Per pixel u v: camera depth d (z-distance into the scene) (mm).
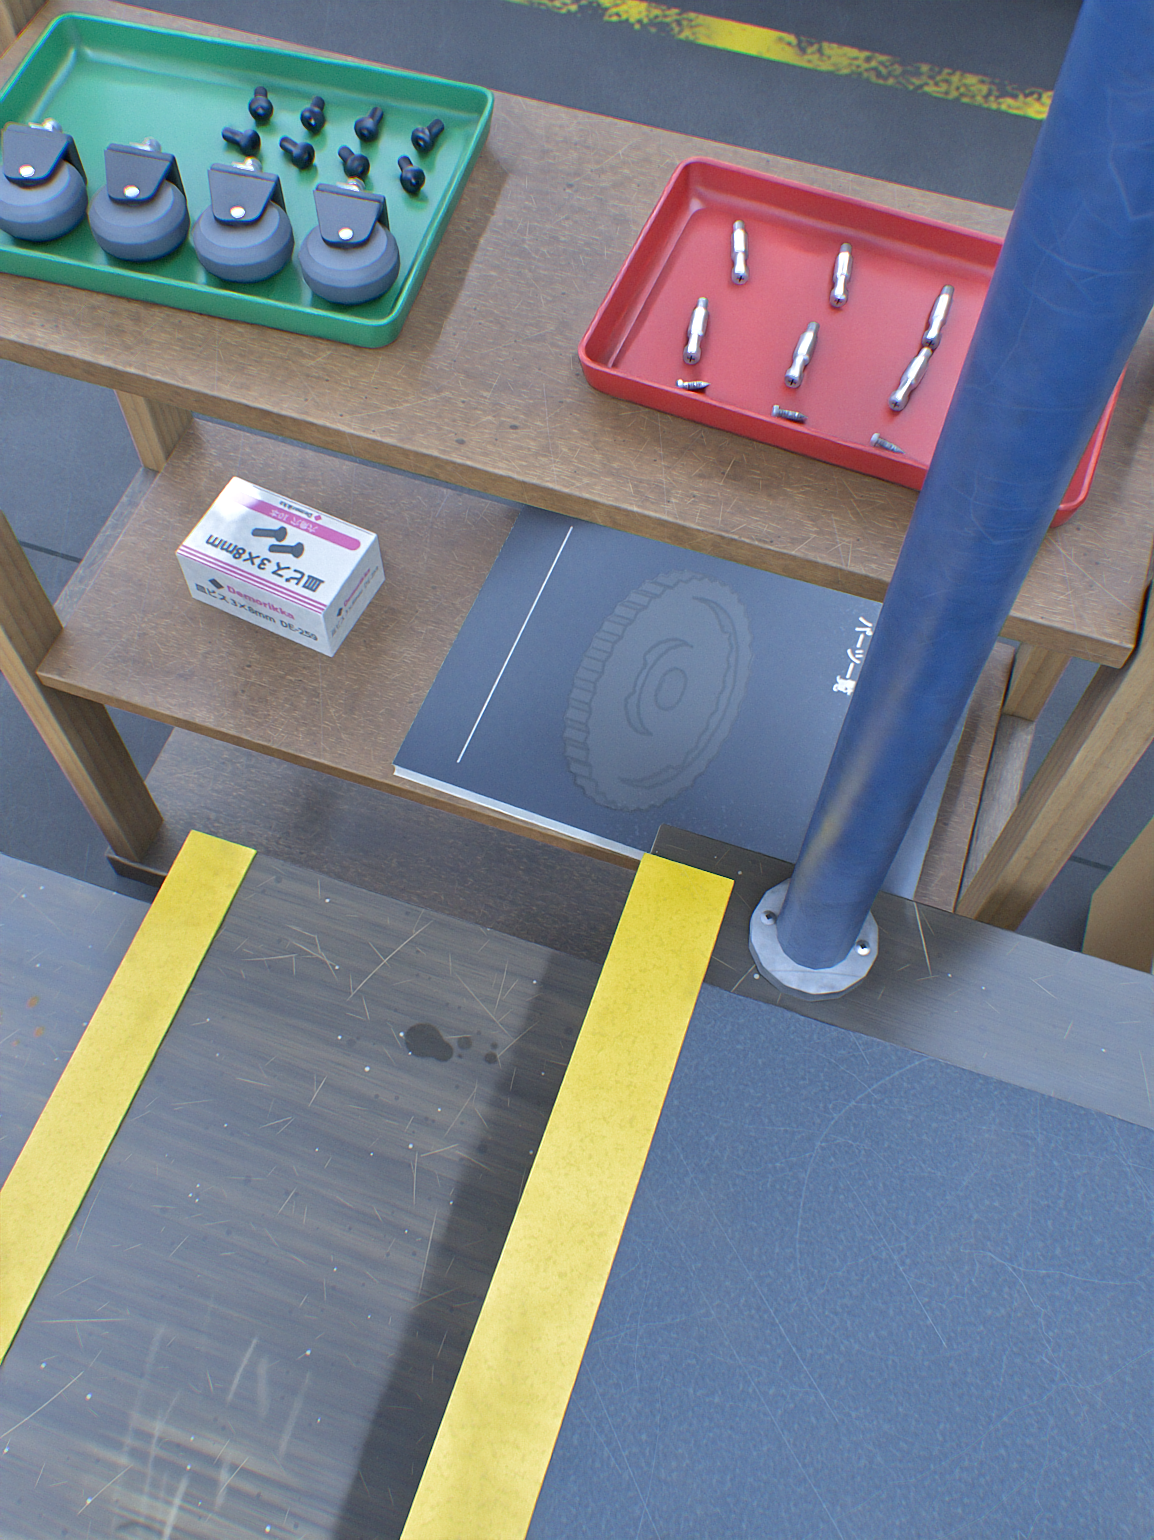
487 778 823
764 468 563
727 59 1633
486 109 634
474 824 1124
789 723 842
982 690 869
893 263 613
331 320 576
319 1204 725
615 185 641
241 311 587
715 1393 546
